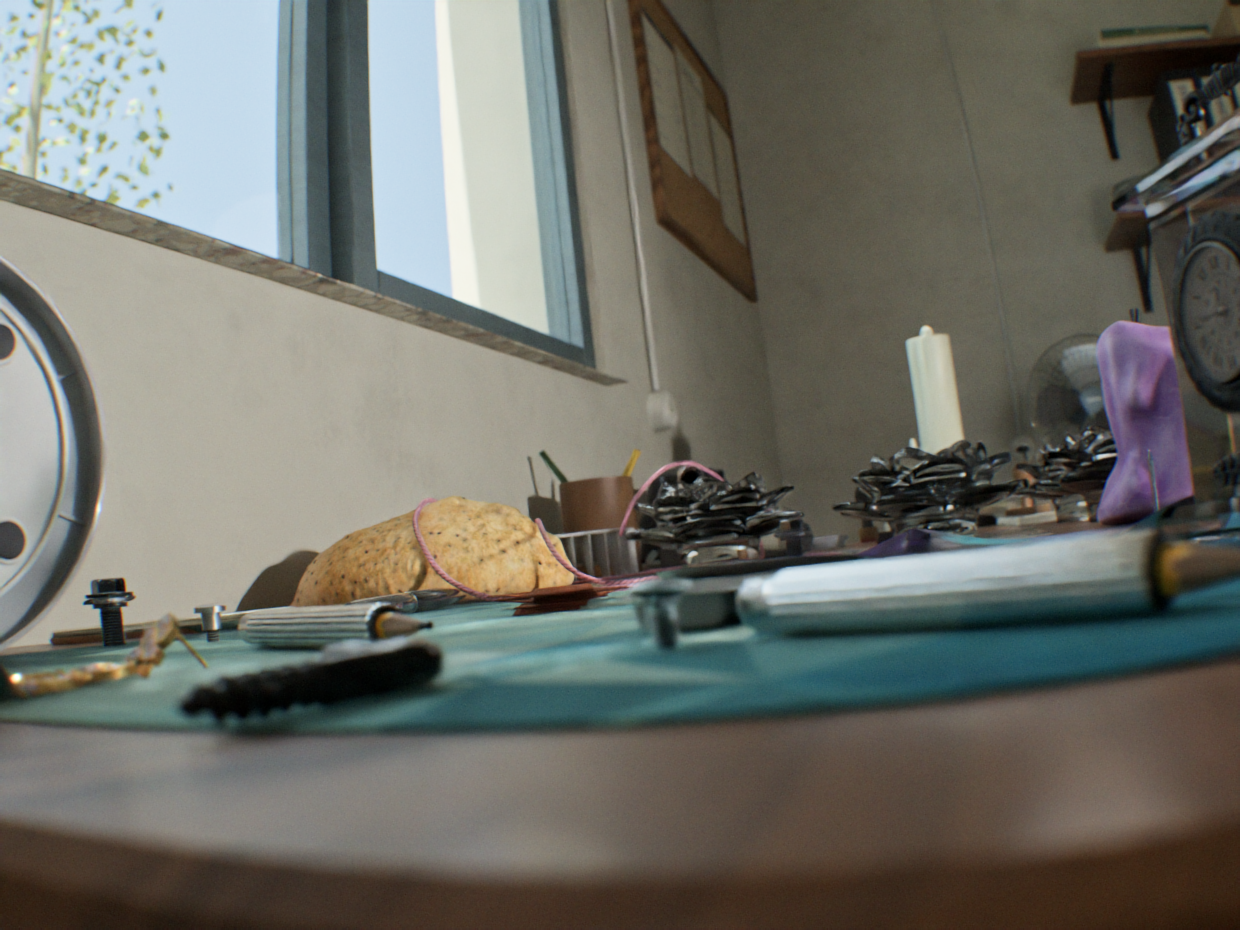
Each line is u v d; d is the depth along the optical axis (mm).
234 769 109
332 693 149
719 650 189
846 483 2522
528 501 1155
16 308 308
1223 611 130
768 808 74
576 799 85
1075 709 91
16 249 516
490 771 100
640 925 59
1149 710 83
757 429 2373
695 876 60
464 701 152
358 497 840
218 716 133
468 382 1055
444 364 1011
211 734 138
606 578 874
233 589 675
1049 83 2388
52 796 93
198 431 662
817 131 2583
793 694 124
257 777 103
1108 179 2334
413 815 83
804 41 2603
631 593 201
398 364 928
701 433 1897
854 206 2545
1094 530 537
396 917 64
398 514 895
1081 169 2358
